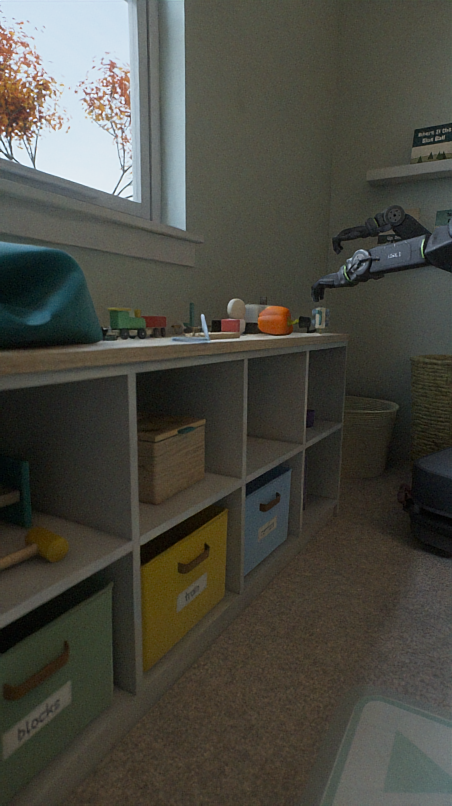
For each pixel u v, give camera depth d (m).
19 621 0.849
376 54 2.140
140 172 1.314
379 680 0.887
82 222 1.027
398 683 0.881
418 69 2.068
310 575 1.252
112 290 1.141
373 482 1.987
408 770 0.704
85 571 0.633
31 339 0.609
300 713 0.810
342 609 1.105
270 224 1.812
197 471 0.964
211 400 1.006
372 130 2.192
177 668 0.874
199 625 0.935
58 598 0.782
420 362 1.878
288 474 1.263
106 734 0.702
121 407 0.682
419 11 2.038
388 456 2.357
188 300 1.409
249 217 1.669
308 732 0.773
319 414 1.603
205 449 1.032
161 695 0.837
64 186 1.082
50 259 0.667
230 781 0.690
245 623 1.048
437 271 2.142
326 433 1.442
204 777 0.696
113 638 0.764
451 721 0.791
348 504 1.744
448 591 1.185
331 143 2.272
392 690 0.861
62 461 0.763
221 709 0.815
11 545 0.689
